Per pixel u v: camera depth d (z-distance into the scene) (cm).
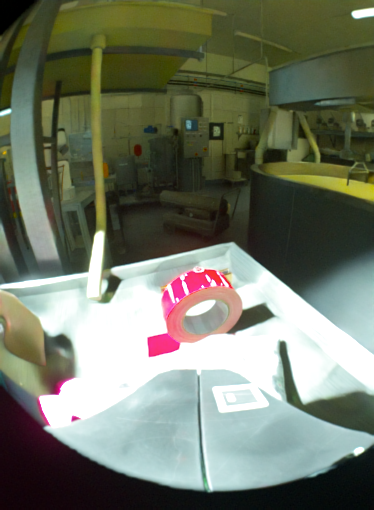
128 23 35.4
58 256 36.0
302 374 20.3
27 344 16.6
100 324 26.9
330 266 100.7
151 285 37.3
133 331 26.7
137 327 27.5
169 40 46.9
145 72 72.2
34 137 27.9
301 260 120.1
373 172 208.0
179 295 22.2
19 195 28.9
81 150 358.4
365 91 112.9
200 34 44.5
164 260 41.6
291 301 31.2
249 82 491.6
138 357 22.6
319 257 107.1
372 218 76.9
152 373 14.3
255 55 436.7
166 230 251.3
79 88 76.5
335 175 242.6
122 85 85.8
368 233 79.3
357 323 85.5
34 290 29.4
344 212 89.8
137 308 31.3
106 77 70.3
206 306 32.8
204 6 230.0
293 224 122.8
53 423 6.8
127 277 38.5
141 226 273.7
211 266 44.1
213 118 489.9
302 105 186.8
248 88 506.2
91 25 31.3
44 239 33.5
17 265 31.9
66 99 323.5
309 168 248.2
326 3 183.6
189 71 415.1
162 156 335.6
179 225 243.3
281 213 131.3
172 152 341.5
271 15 251.3
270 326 28.5
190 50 55.0
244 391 5.1
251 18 267.4
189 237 244.7
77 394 13.3
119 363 21.2
